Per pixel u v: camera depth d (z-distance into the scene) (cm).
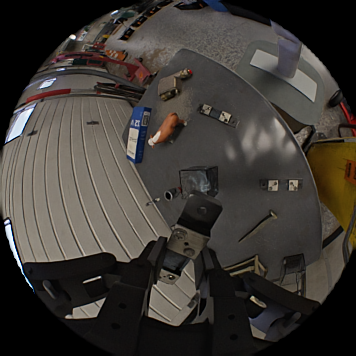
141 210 62.7
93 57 35.4
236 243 32.2
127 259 42.1
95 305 17.1
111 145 71.3
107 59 49.3
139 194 67.3
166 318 29.8
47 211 24.6
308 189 16.5
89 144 58.4
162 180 44.4
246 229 29.4
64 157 41.6
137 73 86.5
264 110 19.4
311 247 15.2
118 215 51.8
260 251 27.4
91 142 60.1
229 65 51.6
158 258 5.7
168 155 39.7
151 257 5.6
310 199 16.3
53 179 32.6
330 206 14.8
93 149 59.2
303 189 17.6
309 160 31.8
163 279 9.0
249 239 29.3
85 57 28.2
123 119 96.1
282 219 22.3
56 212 28.6
